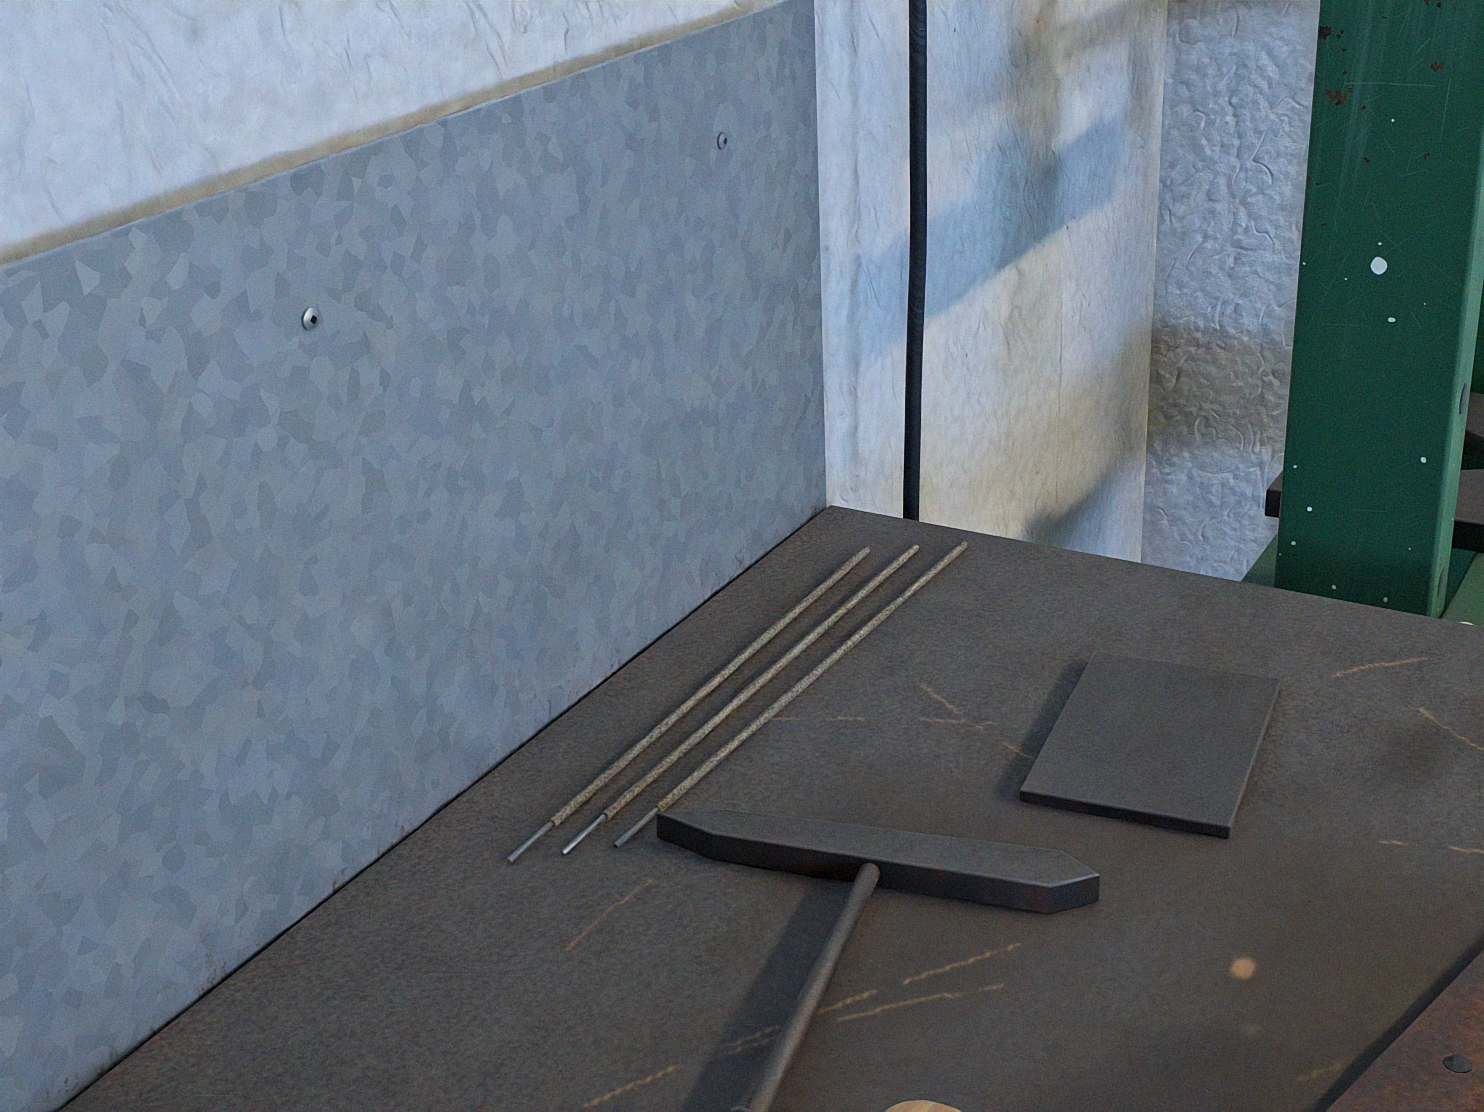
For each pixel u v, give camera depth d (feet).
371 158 2.190
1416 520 3.198
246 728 2.176
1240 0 4.631
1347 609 2.927
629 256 2.684
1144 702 2.657
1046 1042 2.056
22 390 1.825
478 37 2.463
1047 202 4.262
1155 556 5.304
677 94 2.717
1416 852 2.346
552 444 2.601
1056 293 4.409
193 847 2.135
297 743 2.256
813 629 2.932
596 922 2.279
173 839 2.106
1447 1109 1.918
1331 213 3.076
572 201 2.543
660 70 2.669
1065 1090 1.987
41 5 1.879
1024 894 2.257
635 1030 2.098
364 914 2.310
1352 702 2.676
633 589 2.849
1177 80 4.779
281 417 2.136
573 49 2.643
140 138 2.014
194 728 2.104
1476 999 2.068
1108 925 2.237
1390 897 2.266
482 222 2.386
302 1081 2.043
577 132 2.526
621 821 2.473
